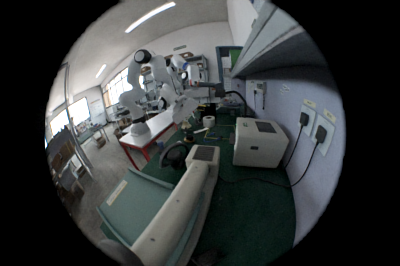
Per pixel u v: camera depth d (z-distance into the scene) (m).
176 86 1.112
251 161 0.320
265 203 0.193
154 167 0.414
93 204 0.553
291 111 0.256
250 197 0.233
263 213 0.165
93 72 1.816
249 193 0.247
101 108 4.476
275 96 0.393
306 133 0.157
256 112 0.802
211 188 0.230
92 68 1.483
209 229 0.169
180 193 0.145
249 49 0.162
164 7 0.448
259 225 0.135
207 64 2.198
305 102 0.153
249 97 1.047
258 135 0.276
